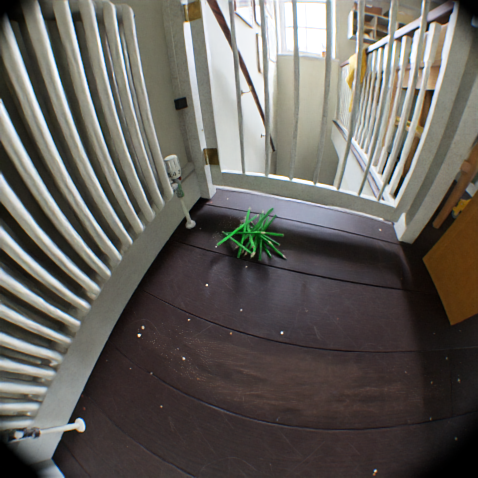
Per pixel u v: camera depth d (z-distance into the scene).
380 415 0.156
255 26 0.791
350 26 0.848
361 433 0.141
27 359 0.098
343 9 0.745
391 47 0.156
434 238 0.491
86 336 0.280
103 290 0.354
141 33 0.217
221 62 0.620
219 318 0.417
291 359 0.325
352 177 1.238
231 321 0.410
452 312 0.238
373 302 0.384
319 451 0.137
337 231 0.588
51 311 0.156
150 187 0.391
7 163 0.099
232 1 0.194
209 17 0.379
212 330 0.394
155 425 0.198
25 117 0.088
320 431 0.176
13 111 0.078
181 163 0.623
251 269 0.515
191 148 0.604
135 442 0.151
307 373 0.292
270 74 1.537
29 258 0.127
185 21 0.248
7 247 0.091
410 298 0.353
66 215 0.248
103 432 0.146
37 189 0.130
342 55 1.288
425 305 0.317
